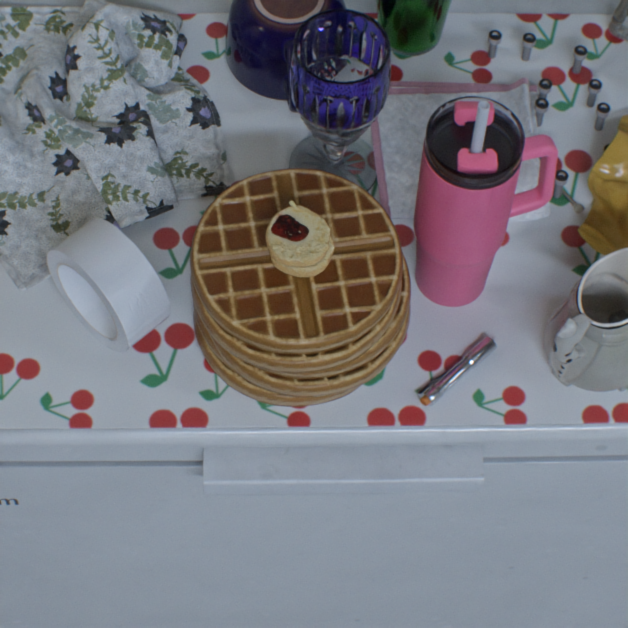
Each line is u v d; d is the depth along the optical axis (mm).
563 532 1730
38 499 1648
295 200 1523
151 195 1636
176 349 1576
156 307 1519
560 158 1685
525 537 1738
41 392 1552
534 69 1740
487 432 1543
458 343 1581
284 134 1696
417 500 1660
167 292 1606
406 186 1658
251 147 1688
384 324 1486
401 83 1722
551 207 1656
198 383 1558
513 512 1687
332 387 1499
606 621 1943
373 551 1760
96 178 1629
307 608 1889
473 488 1550
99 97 1686
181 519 1689
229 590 1842
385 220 1514
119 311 1495
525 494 1653
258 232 1507
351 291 1479
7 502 1651
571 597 1878
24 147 1675
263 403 1549
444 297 1586
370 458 1546
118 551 1752
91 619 1910
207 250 1498
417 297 1605
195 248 1497
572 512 1690
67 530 1708
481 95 1714
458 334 1586
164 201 1638
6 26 1743
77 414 1542
